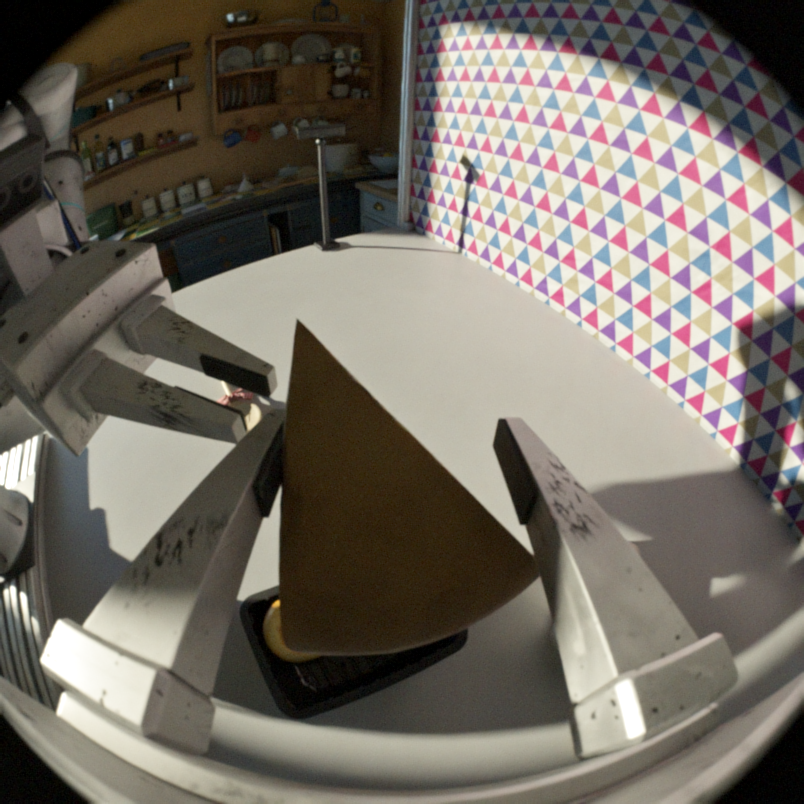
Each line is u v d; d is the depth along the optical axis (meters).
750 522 0.382
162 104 1.100
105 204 1.304
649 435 0.515
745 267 0.341
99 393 0.099
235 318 0.697
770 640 0.226
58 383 0.094
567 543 0.056
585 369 0.622
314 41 1.265
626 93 0.341
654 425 0.531
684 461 0.477
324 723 0.249
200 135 1.307
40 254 0.098
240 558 0.061
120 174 1.247
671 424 0.534
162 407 0.102
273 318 0.694
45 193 0.176
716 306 0.424
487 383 0.581
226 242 1.566
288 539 0.081
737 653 0.238
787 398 0.338
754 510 0.397
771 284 0.306
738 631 0.262
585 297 0.678
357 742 0.236
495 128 0.626
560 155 0.544
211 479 0.067
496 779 0.201
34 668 0.155
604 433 0.516
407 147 0.865
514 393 0.568
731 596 0.304
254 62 1.143
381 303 0.737
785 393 0.340
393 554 0.079
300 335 0.086
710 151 0.285
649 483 0.450
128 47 0.623
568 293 0.712
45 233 0.114
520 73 0.477
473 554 0.077
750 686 0.188
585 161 0.508
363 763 0.219
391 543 0.079
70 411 0.104
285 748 0.222
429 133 0.792
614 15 0.218
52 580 0.283
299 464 0.083
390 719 0.257
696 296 0.454
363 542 0.079
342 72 1.387
